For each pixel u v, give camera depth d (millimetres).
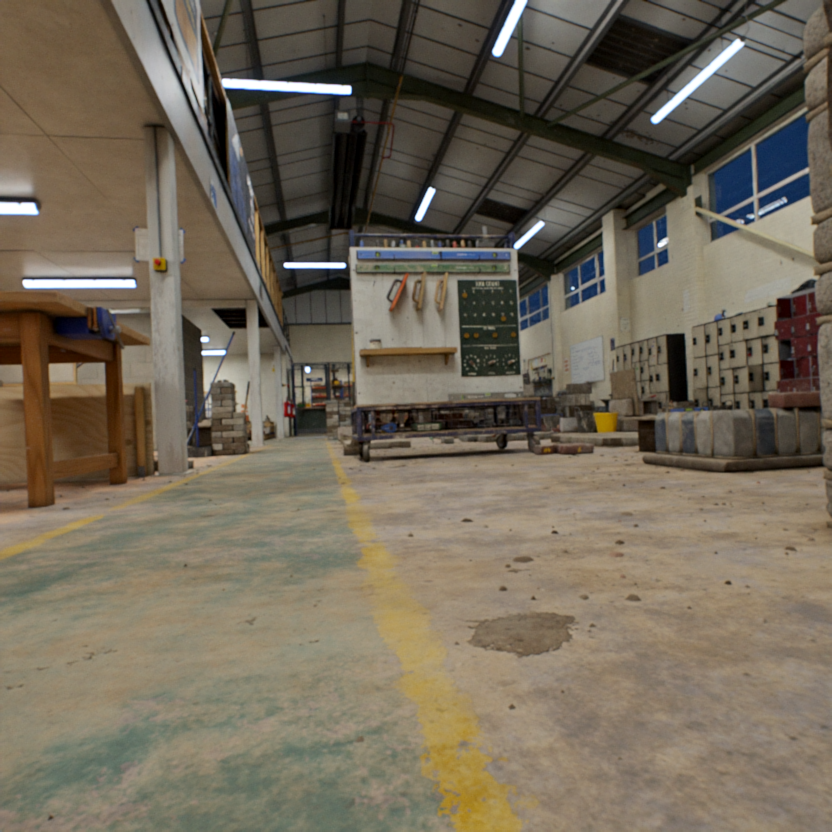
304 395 22347
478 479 2496
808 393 2392
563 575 952
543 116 9653
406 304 4203
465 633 715
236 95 8878
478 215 14537
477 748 465
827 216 1189
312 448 6705
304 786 426
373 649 678
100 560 1228
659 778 417
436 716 518
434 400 4231
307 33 8366
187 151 3898
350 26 8499
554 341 16098
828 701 513
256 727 513
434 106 10301
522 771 432
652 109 9164
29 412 2218
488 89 9516
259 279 8537
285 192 13601
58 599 948
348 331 22682
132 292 7691
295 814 396
